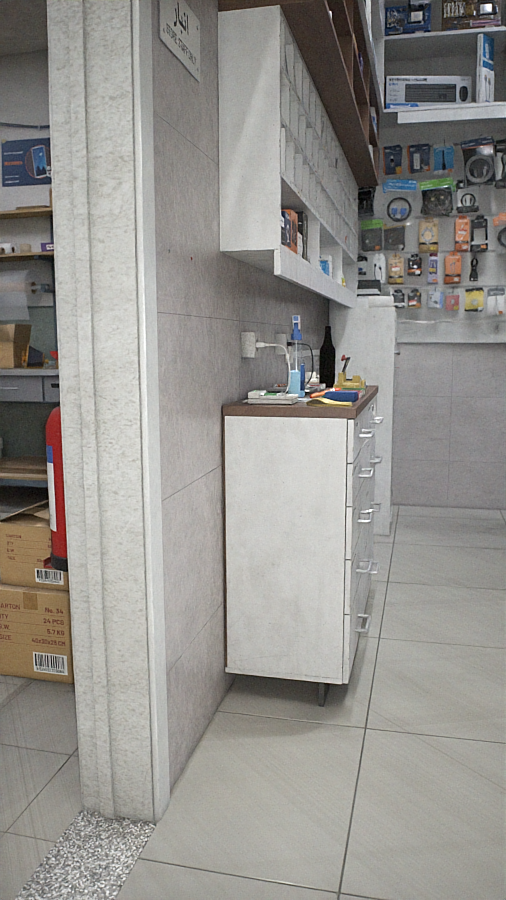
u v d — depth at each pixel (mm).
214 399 1854
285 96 1887
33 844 1427
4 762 1717
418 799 1570
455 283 4085
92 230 1326
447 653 2318
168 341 1504
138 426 1365
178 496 1600
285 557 1943
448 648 2356
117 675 1462
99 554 1414
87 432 1379
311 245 2493
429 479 4349
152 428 1392
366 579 2529
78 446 1402
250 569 1972
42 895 1285
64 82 1295
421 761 1716
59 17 1278
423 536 3716
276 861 1381
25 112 4604
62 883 1316
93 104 1289
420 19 3713
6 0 3810
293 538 1929
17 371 4126
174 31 1456
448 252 4107
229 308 1967
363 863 1373
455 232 4016
